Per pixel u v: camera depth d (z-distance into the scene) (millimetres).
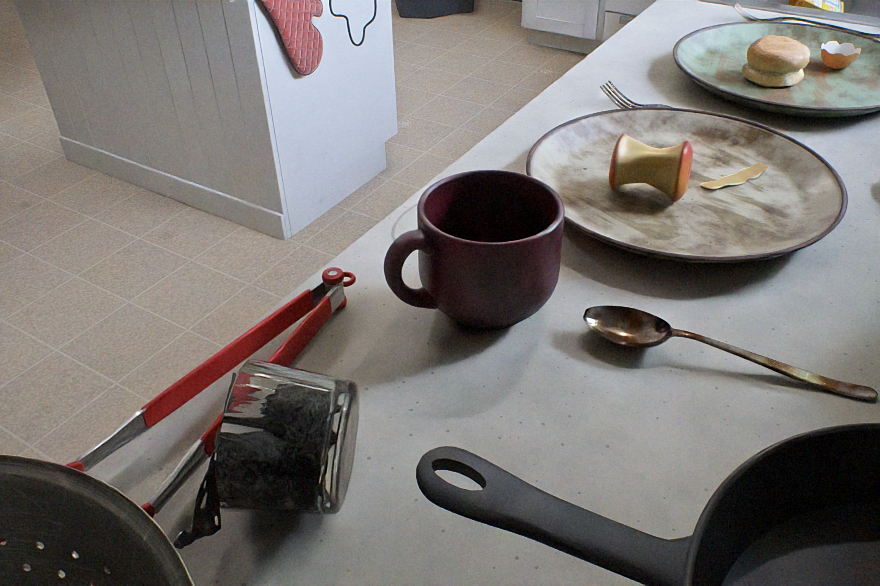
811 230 595
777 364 490
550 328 536
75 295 2082
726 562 373
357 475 437
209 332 1944
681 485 426
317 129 2235
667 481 428
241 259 2202
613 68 919
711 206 644
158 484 435
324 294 558
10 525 302
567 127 738
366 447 453
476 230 575
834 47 886
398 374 503
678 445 449
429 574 386
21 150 2795
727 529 369
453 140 2782
